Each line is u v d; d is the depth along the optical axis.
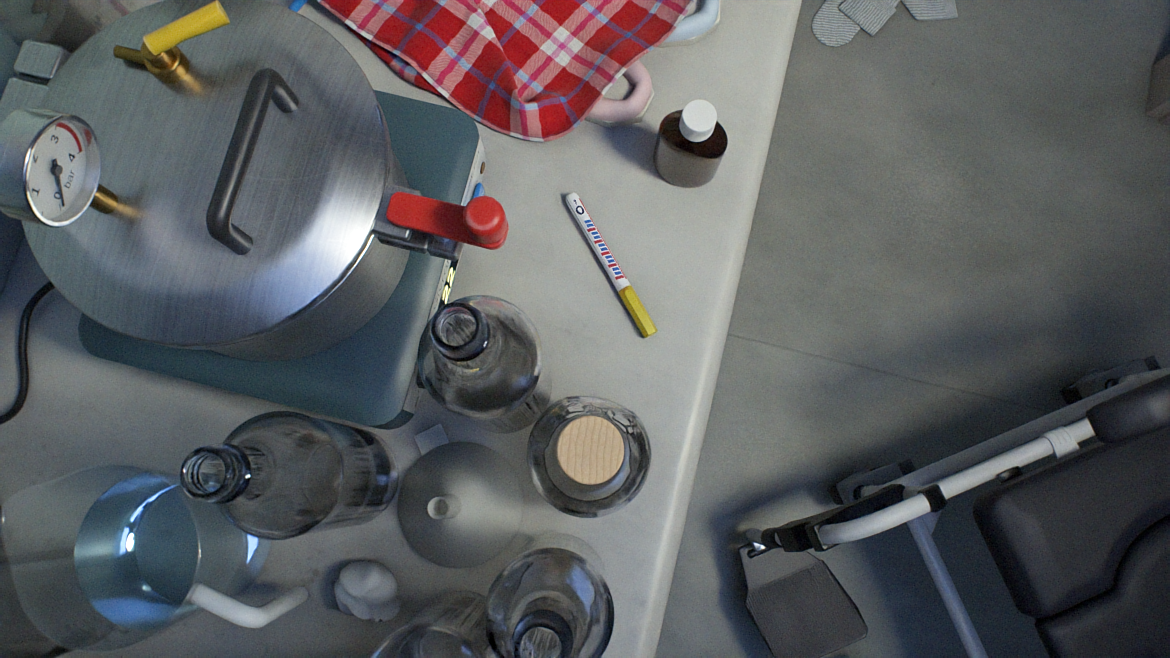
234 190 0.471
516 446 0.709
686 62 0.766
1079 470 1.094
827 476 1.577
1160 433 1.102
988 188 1.670
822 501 1.570
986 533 1.106
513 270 0.734
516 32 0.770
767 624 1.412
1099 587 1.070
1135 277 1.639
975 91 1.703
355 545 0.696
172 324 0.508
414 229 0.518
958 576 1.547
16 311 0.729
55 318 0.728
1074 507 1.080
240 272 0.506
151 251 0.507
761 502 1.569
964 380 1.607
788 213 1.662
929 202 1.665
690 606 1.539
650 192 0.746
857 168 1.677
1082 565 1.068
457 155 0.673
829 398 1.601
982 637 1.529
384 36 0.754
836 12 1.728
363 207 0.521
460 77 0.753
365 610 0.658
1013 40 1.722
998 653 1.525
